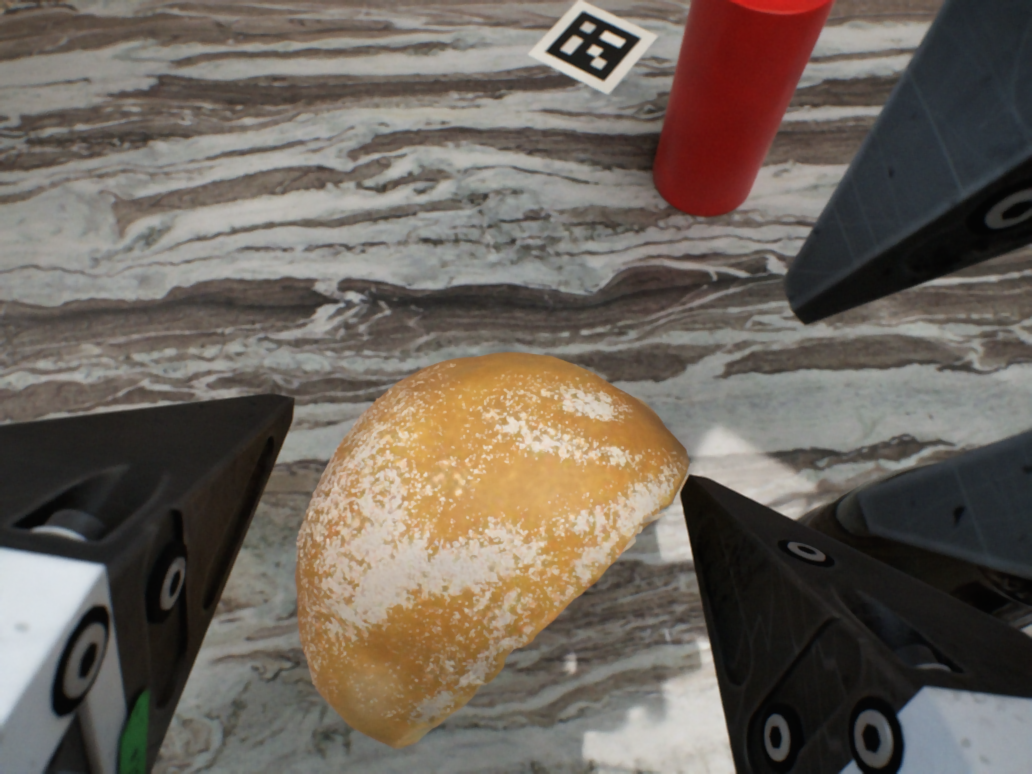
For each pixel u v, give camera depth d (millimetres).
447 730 292
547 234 385
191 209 397
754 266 375
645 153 406
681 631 306
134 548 57
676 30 443
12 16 464
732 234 383
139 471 73
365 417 119
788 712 82
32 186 406
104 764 58
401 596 98
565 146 409
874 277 69
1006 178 57
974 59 59
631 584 314
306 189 401
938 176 61
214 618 311
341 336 364
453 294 372
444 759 288
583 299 369
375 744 291
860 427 340
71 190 404
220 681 301
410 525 98
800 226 385
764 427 341
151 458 76
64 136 421
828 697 77
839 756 72
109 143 417
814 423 341
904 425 340
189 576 74
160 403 351
